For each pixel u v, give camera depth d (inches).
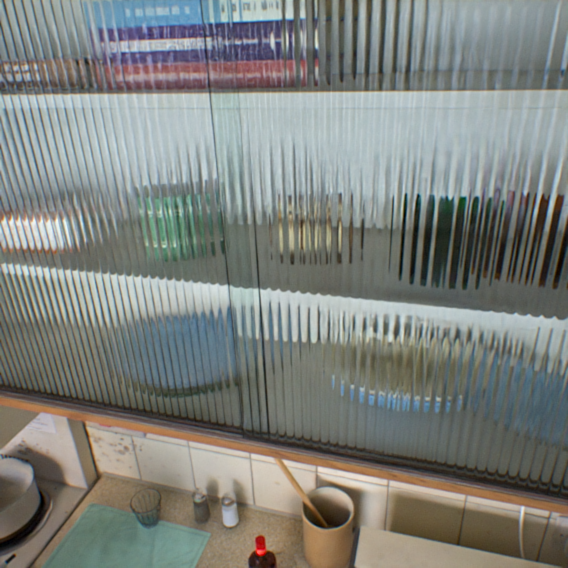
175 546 44.75
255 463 45.59
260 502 47.74
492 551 42.09
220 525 46.54
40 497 49.53
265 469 45.56
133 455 50.08
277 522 46.60
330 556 40.86
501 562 34.67
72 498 50.59
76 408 31.09
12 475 46.91
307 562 42.70
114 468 51.91
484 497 24.86
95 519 47.60
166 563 43.33
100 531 46.41
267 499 47.27
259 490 47.04
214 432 28.66
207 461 47.31
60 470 51.36
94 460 52.28
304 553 42.97
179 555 43.96
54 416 47.71
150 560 43.63
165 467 49.48
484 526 41.14
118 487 50.95
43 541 46.33
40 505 48.89
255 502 47.95
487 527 41.09
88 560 43.85
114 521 47.32
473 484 24.90
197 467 48.10
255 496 47.57
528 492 24.18
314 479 44.33
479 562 34.73
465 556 35.16
